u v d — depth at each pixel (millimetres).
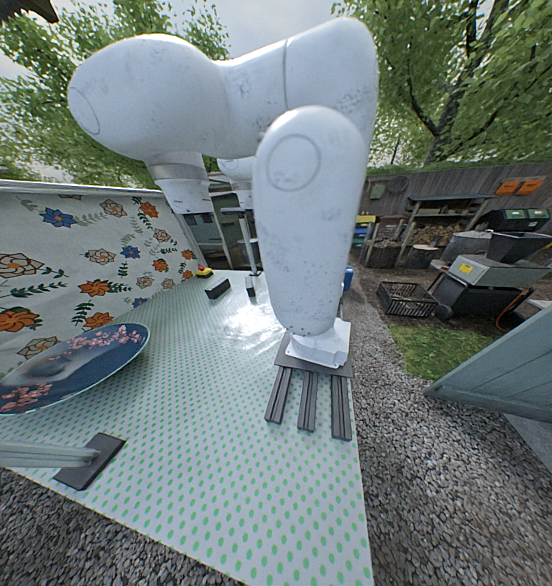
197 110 136
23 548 540
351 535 194
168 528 204
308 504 216
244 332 516
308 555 184
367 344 1247
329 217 102
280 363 377
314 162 86
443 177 3039
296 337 368
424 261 2427
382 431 774
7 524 584
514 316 1293
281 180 95
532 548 503
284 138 86
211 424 300
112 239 585
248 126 159
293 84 128
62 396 317
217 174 2698
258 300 688
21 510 611
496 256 1209
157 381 380
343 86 123
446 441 732
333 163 87
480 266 1208
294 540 193
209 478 240
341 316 568
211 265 3119
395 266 2557
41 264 443
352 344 1253
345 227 108
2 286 392
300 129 82
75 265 504
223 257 3314
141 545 536
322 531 198
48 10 535
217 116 145
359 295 1901
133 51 117
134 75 123
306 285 139
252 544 192
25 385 335
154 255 735
